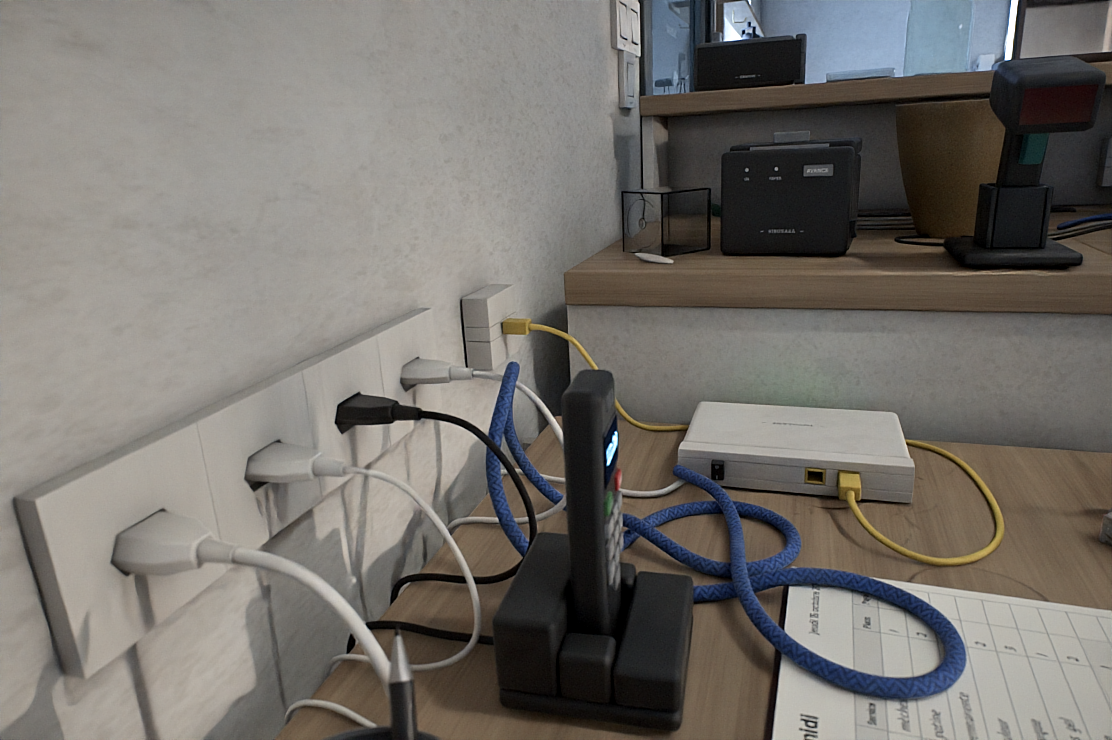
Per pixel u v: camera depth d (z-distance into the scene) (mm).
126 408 357
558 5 933
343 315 523
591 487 382
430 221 638
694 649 455
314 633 507
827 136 1239
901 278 724
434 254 648
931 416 760
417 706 421
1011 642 427
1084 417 716
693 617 485
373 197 553
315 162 486
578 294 834
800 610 466
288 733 407
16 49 300
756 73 1154
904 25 4190
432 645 472
